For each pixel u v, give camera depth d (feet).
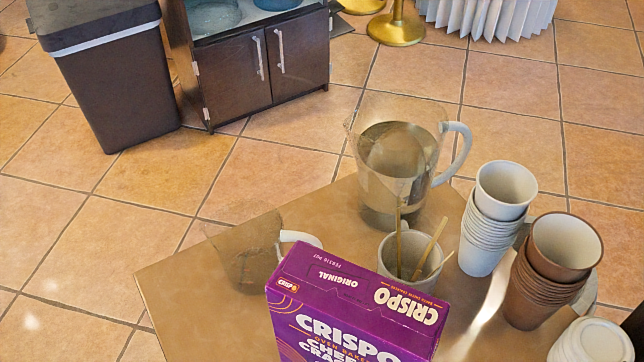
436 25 8.805
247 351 2.095
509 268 2.355
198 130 7.139
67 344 5.023
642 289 5.403
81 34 5.410
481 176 2.042
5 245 5.832
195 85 6.594
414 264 2.290
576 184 6.429
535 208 6.171
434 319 1.438
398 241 2.129
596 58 8.290
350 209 2.595
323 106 7.469
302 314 1.518
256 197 6.312
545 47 8.495
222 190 6.391
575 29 8.882
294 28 6.527
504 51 8.410
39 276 5.555
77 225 6.030
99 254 5.753
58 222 6.060
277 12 6.511
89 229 5.991
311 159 6.746
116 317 5.229
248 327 2.166
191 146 6.925
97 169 6.647
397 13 8.498
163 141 6.994
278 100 7.215
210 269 2.361
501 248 2.094
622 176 6.518
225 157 6.781
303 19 6.507
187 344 2.115
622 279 5.491
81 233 5.951
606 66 8.141
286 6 6.611
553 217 1.882
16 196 6.338
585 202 6.229
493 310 2.212
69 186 6.449
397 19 8.583
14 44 8.681
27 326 5.149
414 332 1.415
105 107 6.251
